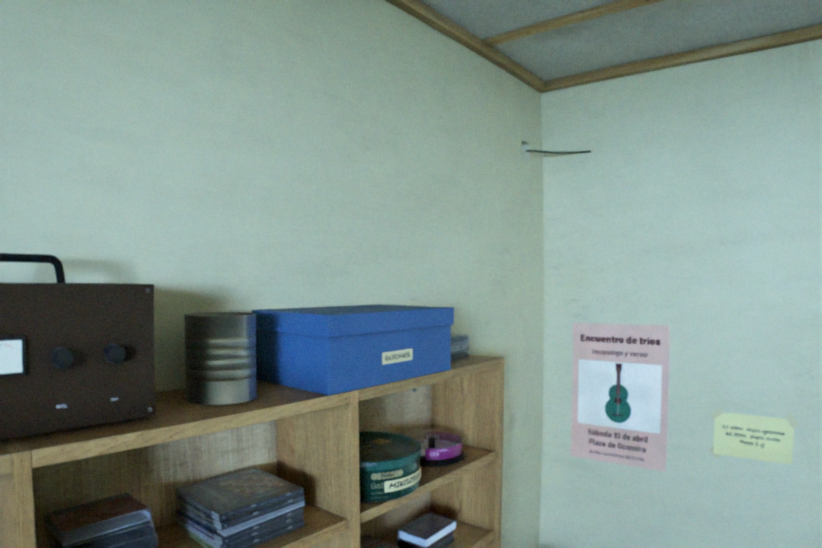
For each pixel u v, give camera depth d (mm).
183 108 790
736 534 1335
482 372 1161
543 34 1373
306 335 794
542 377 1722
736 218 1370
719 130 1398
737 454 1345
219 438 821
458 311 1353
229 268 854
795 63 1273
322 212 1011
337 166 1041
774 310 1304
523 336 1621
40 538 608
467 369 1035
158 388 754
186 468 774
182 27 784
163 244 766
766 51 1317
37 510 608
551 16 1270
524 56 1522
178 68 781
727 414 1369
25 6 611
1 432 467
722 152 1394
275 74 926
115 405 557
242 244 874
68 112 657
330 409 820
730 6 1163
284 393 770
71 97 660
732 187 1377
